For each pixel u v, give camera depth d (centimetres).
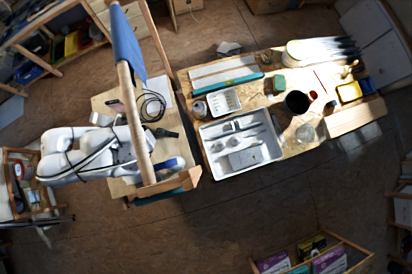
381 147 169.4
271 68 95.4
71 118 175.5
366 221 159.7
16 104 179.1
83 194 166.3
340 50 93.4
